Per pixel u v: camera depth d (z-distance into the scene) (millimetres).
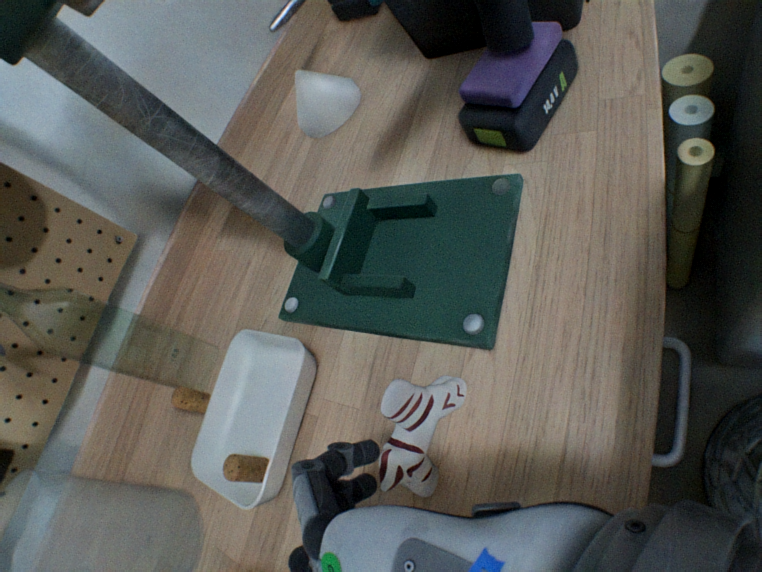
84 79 201
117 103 217
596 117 322
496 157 358
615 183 289
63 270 388
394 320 323
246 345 397
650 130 291
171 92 492
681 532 62
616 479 211
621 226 273
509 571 80
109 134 432
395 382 219
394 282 310
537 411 251
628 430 219
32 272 363
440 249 330
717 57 713
